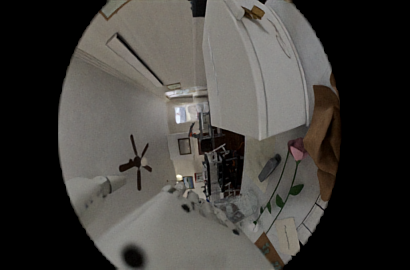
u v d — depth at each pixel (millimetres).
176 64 1640
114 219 445
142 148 2163
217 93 159
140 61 1067
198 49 1262
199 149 4799
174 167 5229
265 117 51
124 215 734
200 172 5211
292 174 93
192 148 4769
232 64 75
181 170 5368
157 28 597
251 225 172
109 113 936
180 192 58
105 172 680
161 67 1586
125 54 658
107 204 465
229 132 2157
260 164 239
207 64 201
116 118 1156
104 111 792
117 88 1100
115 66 782
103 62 468
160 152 3502
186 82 2756
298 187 61
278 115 52
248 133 68
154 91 2825
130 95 1634
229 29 54
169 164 4436
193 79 2607
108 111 904
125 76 1238
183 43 1050
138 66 1108
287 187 100
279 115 52
